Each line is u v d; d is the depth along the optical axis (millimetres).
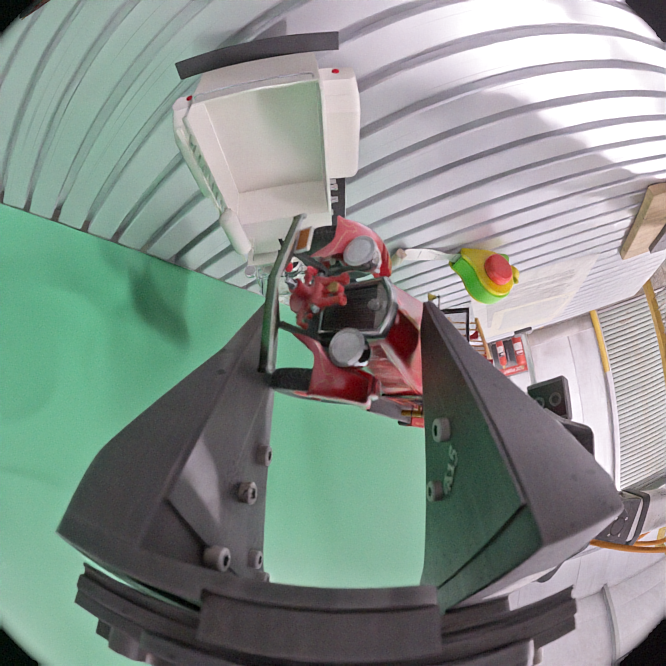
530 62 112
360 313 89
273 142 143
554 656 1238
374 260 86
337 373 78
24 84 59
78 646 64
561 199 260
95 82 98
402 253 349
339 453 479
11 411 135
